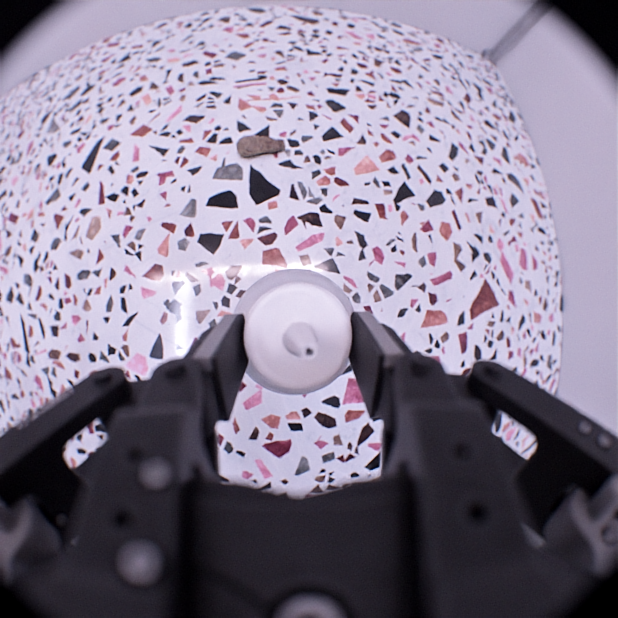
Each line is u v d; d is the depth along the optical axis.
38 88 0.192
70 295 0.235
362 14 0.254
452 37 0.264
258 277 0.259
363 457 0.279
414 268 0.276
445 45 0.273
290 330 0.081
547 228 0.302
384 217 0.270
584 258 0.252
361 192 0.266
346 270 0.268
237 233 0.255
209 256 0.253
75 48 0.187
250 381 0.262
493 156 0.286
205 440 0.057
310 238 0.263
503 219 0.289
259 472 0.267
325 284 0.105
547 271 0.304
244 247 0.256
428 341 0.281
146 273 0.246
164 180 0.243
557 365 0.315
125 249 0.242
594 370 0.239
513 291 0.295
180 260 0.250
